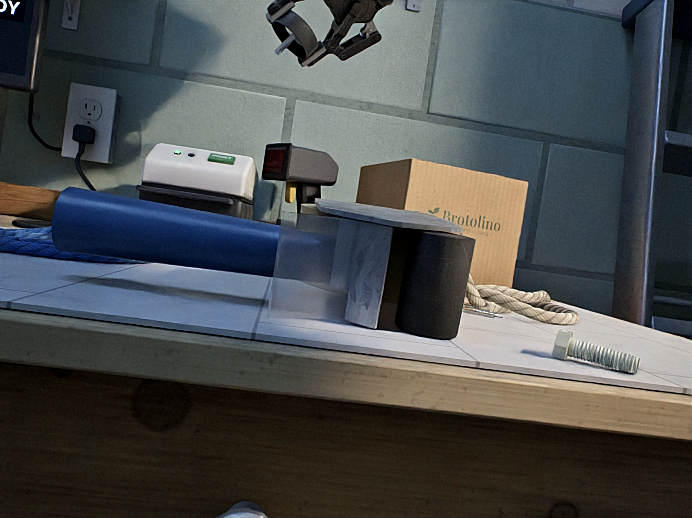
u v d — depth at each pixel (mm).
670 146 864
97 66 930
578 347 284
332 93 969
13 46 796
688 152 873
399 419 263
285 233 313
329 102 971
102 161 898
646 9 932
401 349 252
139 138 942
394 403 235
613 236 1031
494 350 286
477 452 267
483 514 269
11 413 246
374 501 264
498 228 740
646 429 247
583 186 1020
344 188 980
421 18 977
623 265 874
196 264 312
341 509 262
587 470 273
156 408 252
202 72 946
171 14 937
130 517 253
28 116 912
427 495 266
